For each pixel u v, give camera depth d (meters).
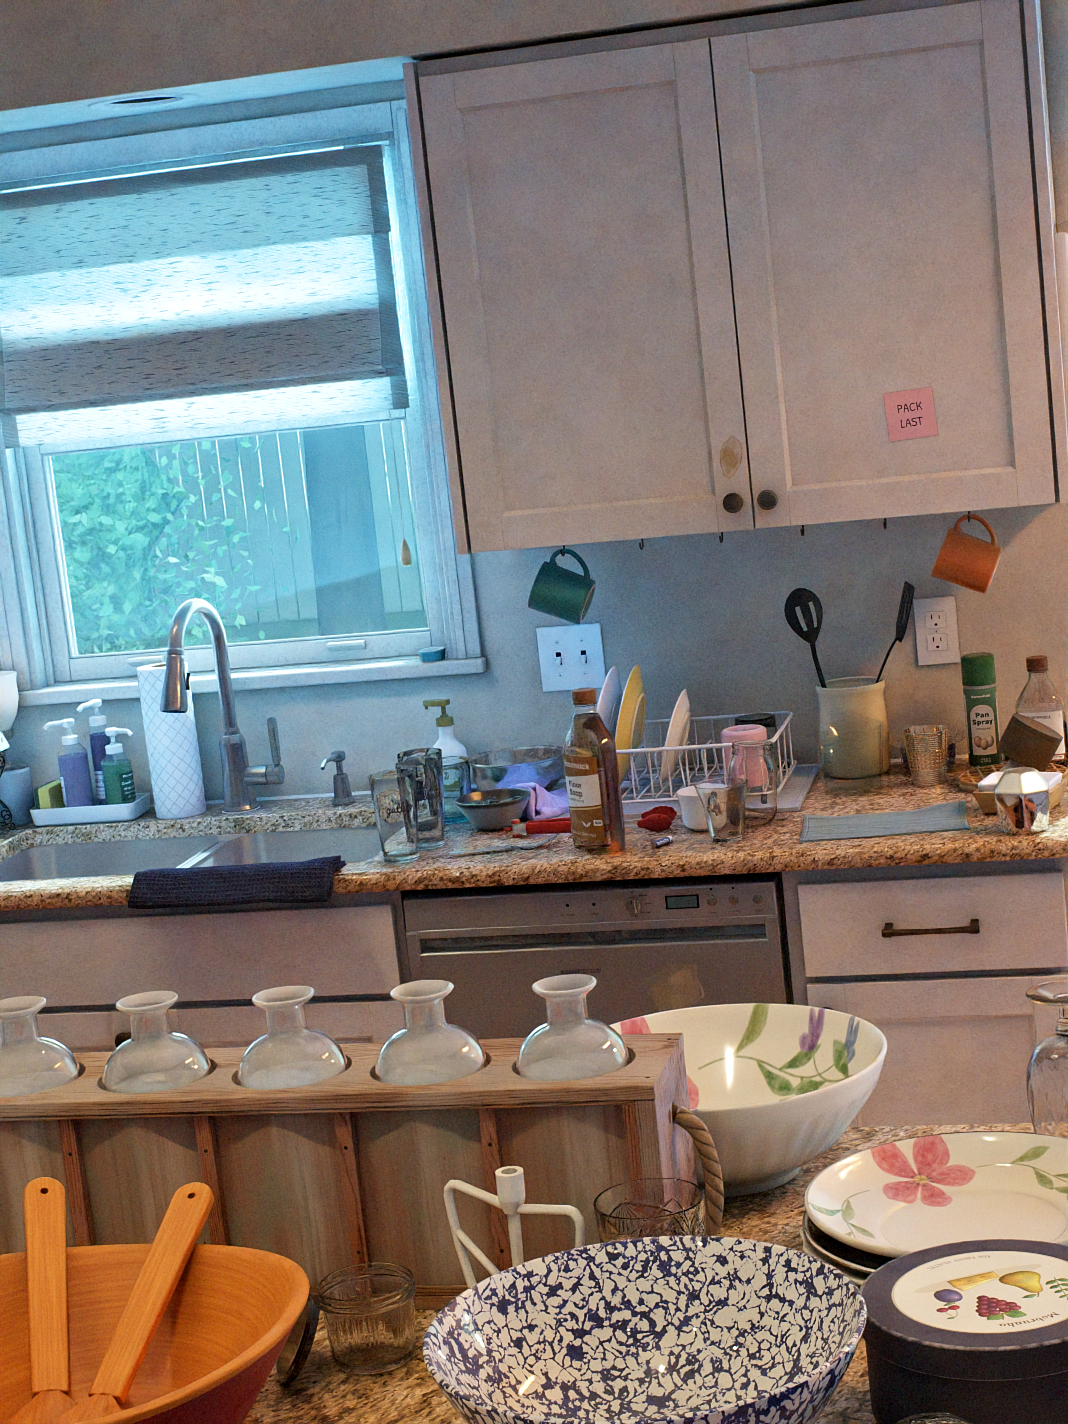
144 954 3.939
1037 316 3.731
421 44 3.855
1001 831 3.614
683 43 3.781
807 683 4.245
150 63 3.964
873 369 3.809
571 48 3.841
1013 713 3.941
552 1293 1.838
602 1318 1.839
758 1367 1.785
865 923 3.651
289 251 4.286
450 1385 1.639
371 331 4.266
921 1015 3.656
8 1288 1.931
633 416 3.911
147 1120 2.113
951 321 3.768
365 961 3.851
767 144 3.785
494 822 3.998
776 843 3.701
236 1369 1.676
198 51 3.942
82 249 4.358
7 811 4.453
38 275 4.404
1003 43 3.671
